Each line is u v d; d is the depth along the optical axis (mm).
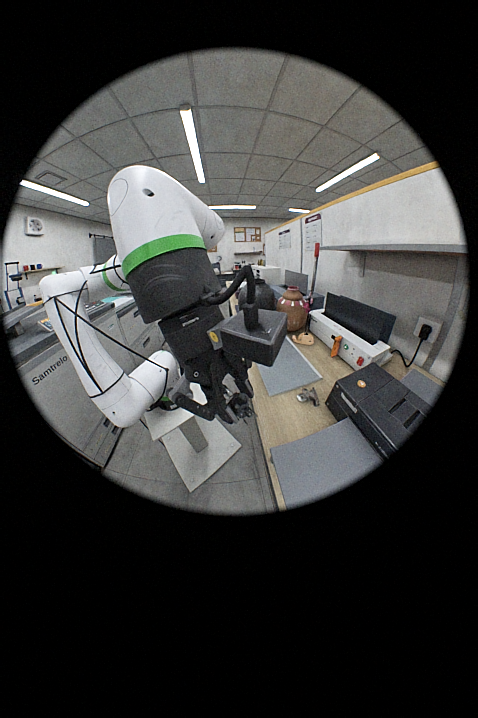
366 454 97
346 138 777
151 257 99
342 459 108
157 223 103
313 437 167
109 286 334
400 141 523
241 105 624
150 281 100
